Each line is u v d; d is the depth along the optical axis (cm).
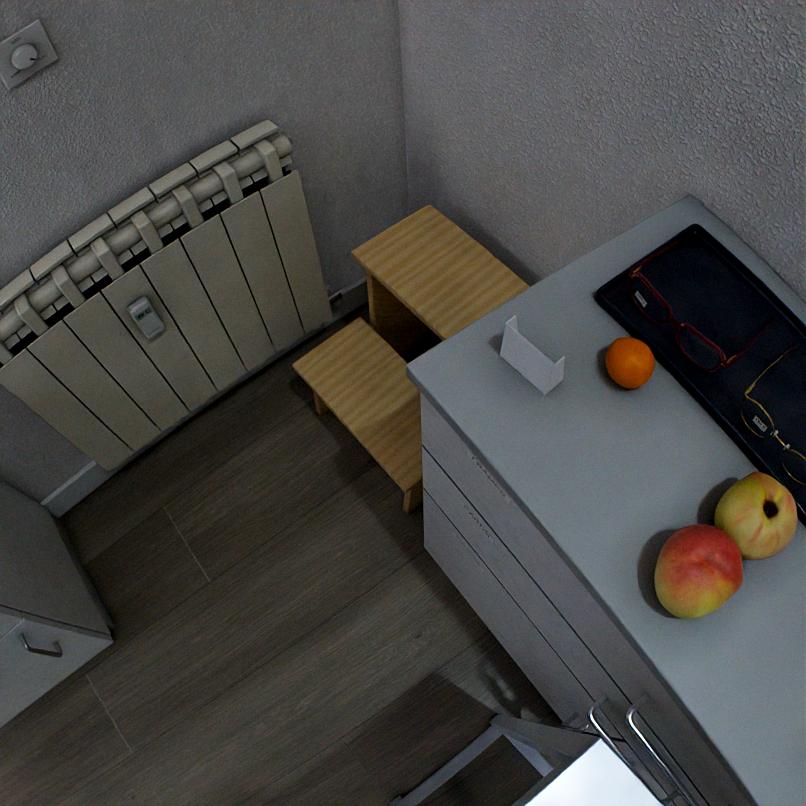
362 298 163.1
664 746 68.8
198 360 139.3
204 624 141.9
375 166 124.2
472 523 84.5
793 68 42.5
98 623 130.4
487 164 104.9
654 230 67.6
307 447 154.0
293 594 143.3
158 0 62.5
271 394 158.9
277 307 130.2
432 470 85.3
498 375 62.2
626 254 66.5
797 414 59.2
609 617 56.5
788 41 40.3
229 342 129.5
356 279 156.8
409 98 108.5
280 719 134.7
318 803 128.6
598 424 60.1
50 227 85.8
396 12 88.4
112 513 151.2
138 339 110.1
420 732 132.7
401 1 85.4
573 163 85.7
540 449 59.6
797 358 61.3
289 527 148.1
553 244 106.0
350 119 107.8
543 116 82.9
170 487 152.5
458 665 136.9
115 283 94.9
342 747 132.4
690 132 62.2
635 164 74.8
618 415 60.4
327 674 137.5
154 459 155.1
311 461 152.8
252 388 159.7
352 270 152.4
